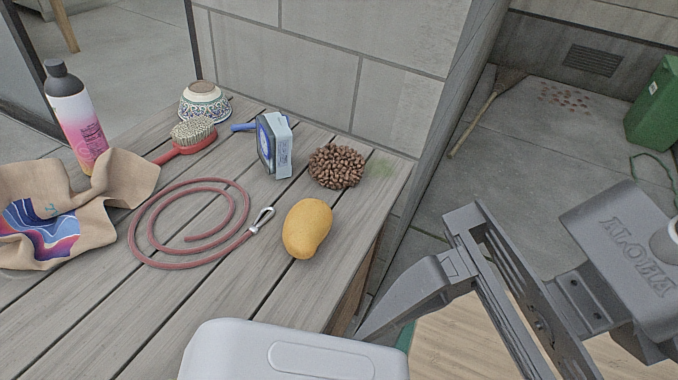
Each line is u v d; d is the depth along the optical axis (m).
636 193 0.118
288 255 0.592
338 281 0.566
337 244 0.618
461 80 1.124
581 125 2.265
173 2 3.087
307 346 0.202
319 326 0.512
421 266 0.215
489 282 0.207
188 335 0.485
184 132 0.732
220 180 0.691
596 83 2.593
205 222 0.624
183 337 0.483
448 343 0.575
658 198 1.819
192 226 0.615
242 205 0.660
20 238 0.515
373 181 0.741
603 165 1.978
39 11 2.696
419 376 0.535
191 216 0.631
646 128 2.087
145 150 0.742
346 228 0.645
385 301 0.222
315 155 0.731
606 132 2.233
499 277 1.382
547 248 1.510
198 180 0.685
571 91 2.598
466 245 0.221
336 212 0.670
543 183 1.816
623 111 2.454
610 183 1.869
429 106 0.773
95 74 2.142
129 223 0.607
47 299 0.502
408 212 1.225
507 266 0.228
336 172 0.709
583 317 0.169
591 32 2.437
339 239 0.626
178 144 0.735
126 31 2.596
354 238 0.630
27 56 1.399
